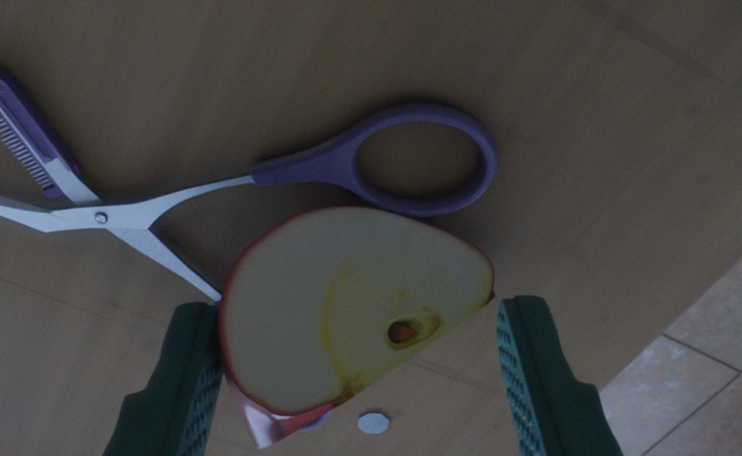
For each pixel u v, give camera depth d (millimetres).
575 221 203
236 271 179
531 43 174
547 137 188
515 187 197
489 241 207
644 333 228
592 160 192
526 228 205
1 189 196
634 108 184
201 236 206
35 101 181
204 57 175
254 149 190
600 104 183
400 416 250
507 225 204
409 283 191
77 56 175
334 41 173
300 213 186
